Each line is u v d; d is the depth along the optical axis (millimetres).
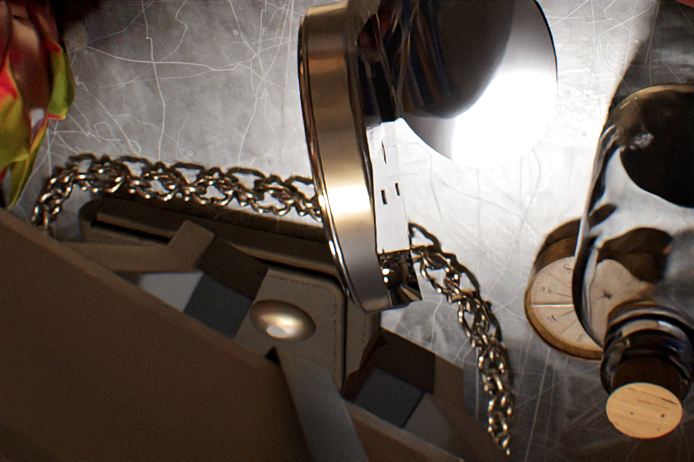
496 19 309
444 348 366
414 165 338
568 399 363
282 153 348
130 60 348
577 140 321
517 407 370
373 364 163
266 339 364
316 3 323
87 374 106
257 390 119
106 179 372
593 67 310
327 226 249
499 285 349
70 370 105
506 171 331
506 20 309
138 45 345
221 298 161
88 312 116
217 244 172
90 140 366
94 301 118
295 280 350
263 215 361
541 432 372
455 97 323
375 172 257
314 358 362
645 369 225
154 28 340
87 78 355
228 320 162
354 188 247
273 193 351
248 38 333
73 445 95
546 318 341
